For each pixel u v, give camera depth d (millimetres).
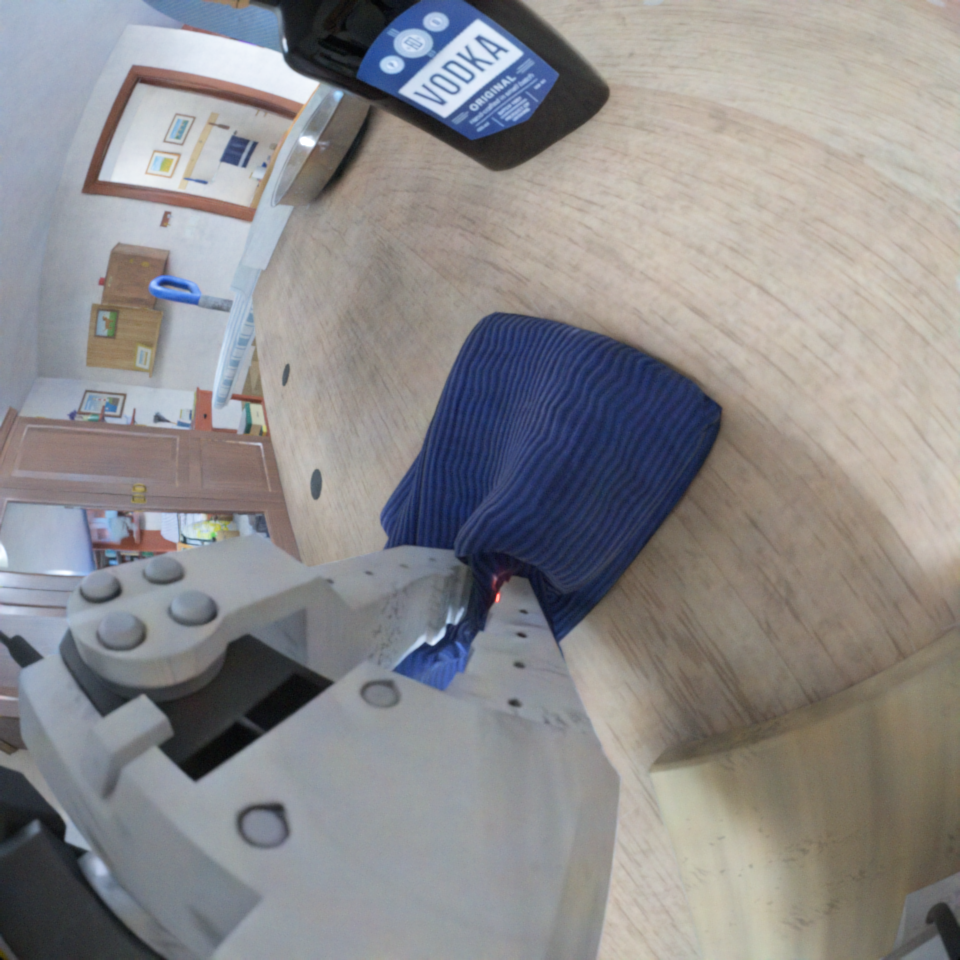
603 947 73
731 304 78
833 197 53
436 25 61
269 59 1275
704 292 83
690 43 69
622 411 82
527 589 92
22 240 866
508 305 129
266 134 2543
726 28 56
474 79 83
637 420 82
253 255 411
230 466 1852
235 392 3082
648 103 87
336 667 61
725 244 77
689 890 54
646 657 90
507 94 90
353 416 201
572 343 93
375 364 189
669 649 86
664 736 83
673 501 87
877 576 52
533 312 122
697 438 78
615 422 83
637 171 93
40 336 1581
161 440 1660
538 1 119
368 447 188
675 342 89
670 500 87
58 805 526
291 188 257
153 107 1614
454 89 86
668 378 81
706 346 83
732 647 75
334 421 218
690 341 86
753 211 70
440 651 95
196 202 1799
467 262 146
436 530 114
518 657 62
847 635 55
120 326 2026
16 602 687
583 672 102
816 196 57
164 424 2417
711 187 78
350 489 199
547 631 73
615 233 100
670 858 71
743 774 56
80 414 1903
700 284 83
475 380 112
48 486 1047
